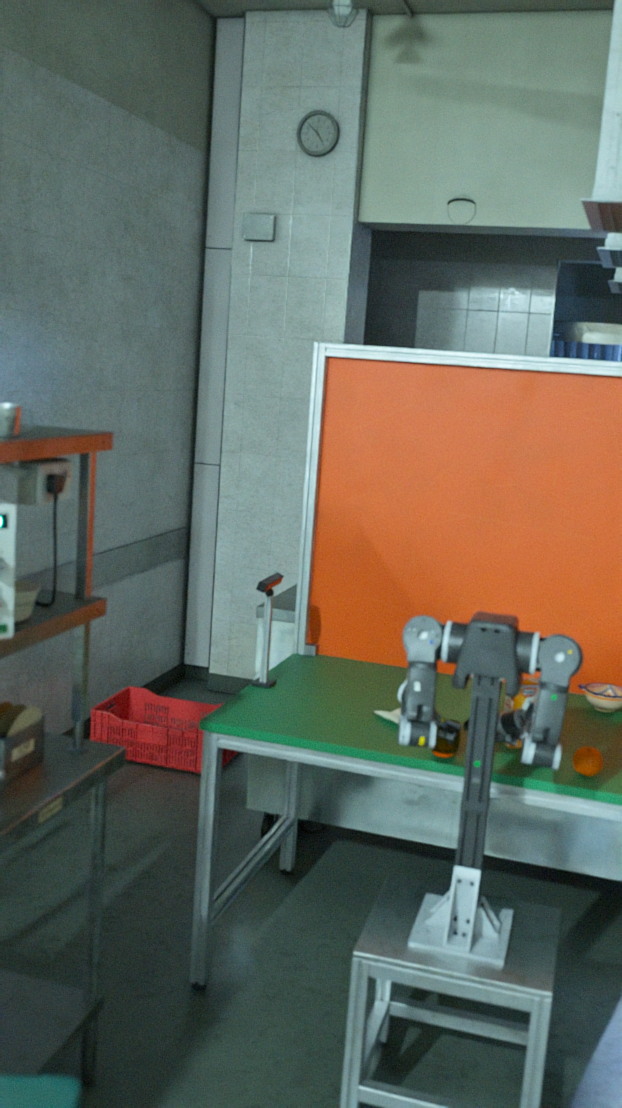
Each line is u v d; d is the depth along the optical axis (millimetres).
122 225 4752
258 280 5449
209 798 2981
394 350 3438
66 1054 2765
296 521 5576
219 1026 2925
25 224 4029
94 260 4552
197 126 5378
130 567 5207
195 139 5374
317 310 5383
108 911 3483
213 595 5772
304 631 3669
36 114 4014
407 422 3498
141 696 5120
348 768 2842
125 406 4983
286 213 5358
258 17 5258
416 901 2713
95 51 4363
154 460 5352
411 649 2465
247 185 5395
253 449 5588
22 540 4266
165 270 5220
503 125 5094
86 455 2384
